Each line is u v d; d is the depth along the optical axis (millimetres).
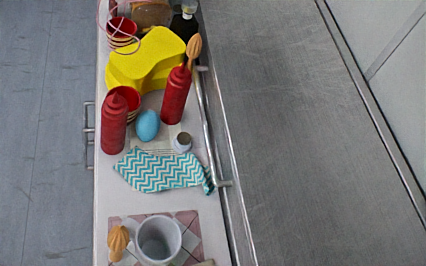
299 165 867
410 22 965
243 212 780
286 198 810
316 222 790
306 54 1102
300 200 814
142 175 892
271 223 770
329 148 913
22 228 1583
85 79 2105
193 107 1048
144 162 915
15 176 1707
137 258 738
